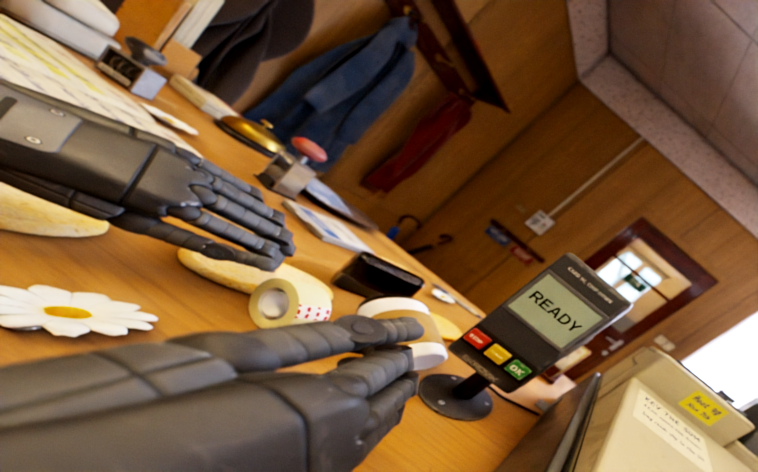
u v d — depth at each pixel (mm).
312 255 328
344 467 75
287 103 1053
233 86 870
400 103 1299
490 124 1673
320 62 1004
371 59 1048
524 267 2040
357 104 1176
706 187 1845
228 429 50
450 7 1010
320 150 398
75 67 293
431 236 2038
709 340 2059
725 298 1991
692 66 1443
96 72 344
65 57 298
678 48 1414
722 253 1932
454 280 2093
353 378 75
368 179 1474
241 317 195
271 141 499
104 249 170
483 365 225
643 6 1358
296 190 413
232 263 221
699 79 1477
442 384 279
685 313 2031
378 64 1072
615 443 155
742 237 1903
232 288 210
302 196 464
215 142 409
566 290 208
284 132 1125
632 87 1760
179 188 145
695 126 1757
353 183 1483
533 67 1534
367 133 1320
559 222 1961
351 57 1044
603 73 1755
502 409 329
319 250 350
